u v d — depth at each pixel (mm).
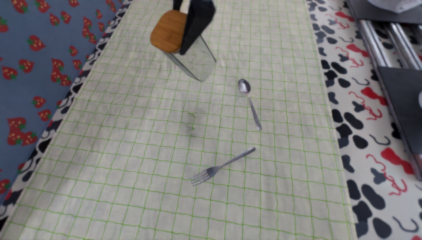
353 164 429
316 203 392
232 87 549
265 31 668
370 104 507
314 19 695
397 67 569
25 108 442
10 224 390
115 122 505
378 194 396
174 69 592
